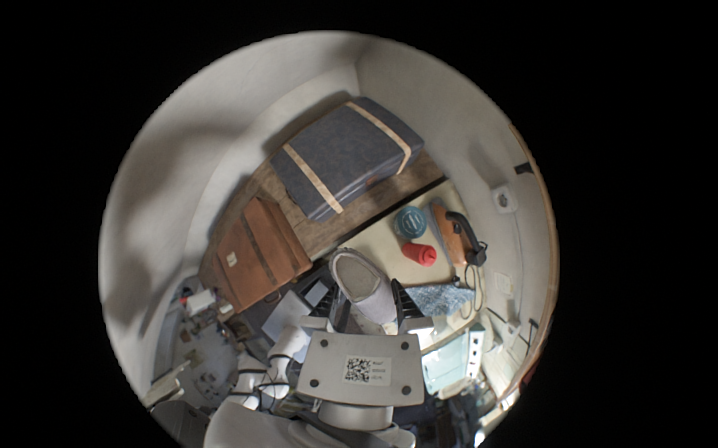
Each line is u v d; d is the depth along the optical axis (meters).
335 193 0.324
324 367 0.074
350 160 0.291
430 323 0.083
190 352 1.390
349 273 0.182
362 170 0.290
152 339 0.237
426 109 0.146
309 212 0.354
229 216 0.642
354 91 0.266
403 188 0.388
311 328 0.113
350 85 0.227
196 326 1.335
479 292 0.336
